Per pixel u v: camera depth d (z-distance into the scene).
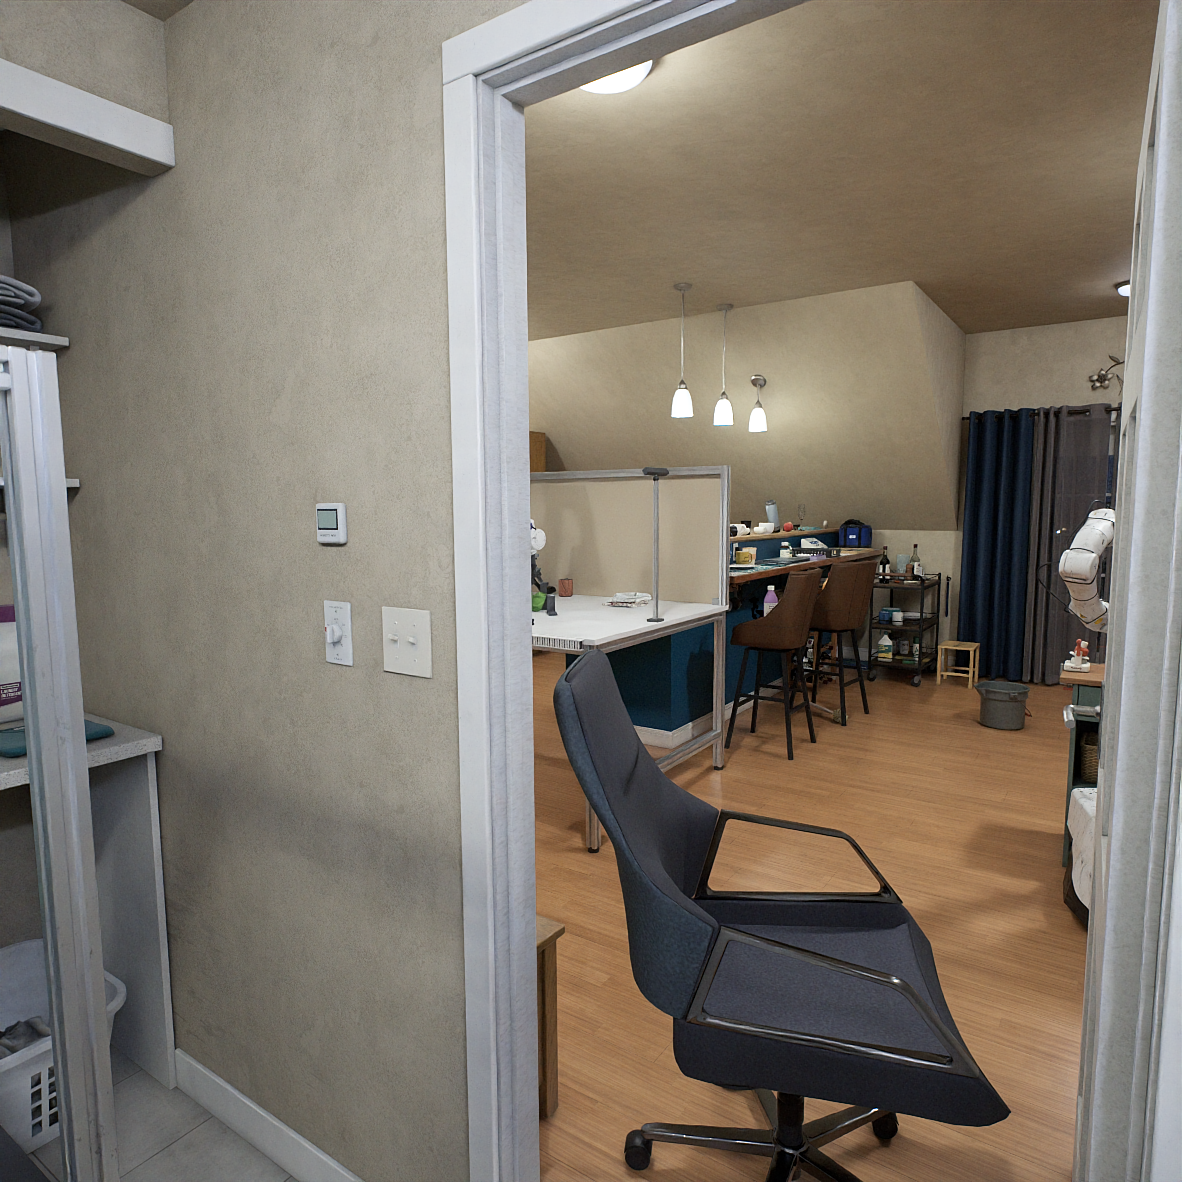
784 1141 1.644
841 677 5.153
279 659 1.564
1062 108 2.764
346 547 1.416
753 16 1.003
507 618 1.252
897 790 3.966
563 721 1.431
